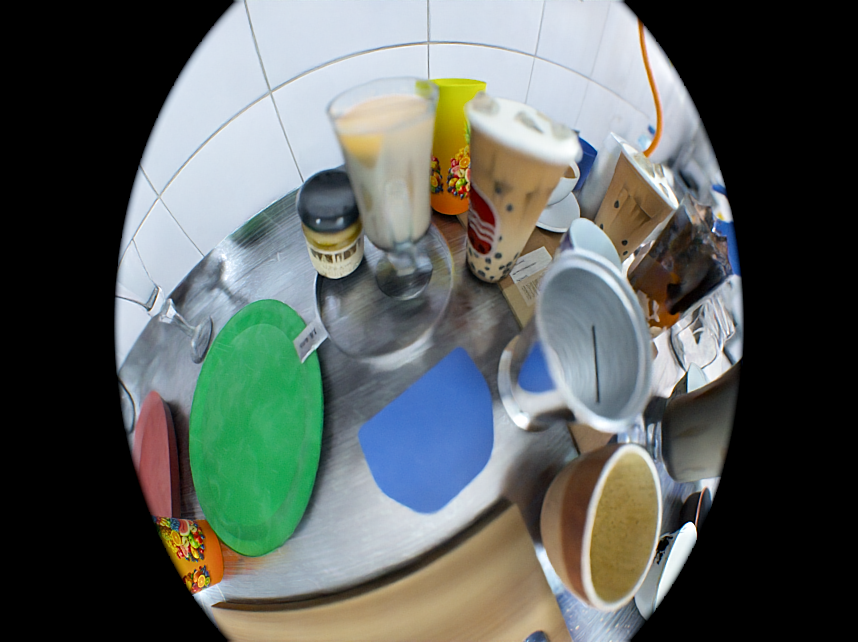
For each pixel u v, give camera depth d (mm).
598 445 142
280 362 177
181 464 122
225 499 118
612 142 167
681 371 163
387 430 159
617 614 70
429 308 204
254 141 150
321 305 207
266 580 98
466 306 205
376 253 234
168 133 65
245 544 101
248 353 180
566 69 217
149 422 126
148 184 70
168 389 157
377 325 197
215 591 72
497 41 175
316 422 151
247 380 168
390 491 140
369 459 149
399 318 200
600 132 351
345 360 184
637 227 143
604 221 181
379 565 118
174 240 137
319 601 95
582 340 135
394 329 196
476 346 188
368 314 202
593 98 269
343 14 108
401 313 202
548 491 120
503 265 185
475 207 156
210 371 166
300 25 96
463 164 200
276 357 179
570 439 151
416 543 126
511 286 208
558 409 91
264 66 105
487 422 160
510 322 197
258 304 197
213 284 204
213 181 142
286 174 200
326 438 156
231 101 105
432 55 175
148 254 109
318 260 179
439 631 86
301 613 82
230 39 62
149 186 73
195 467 118
